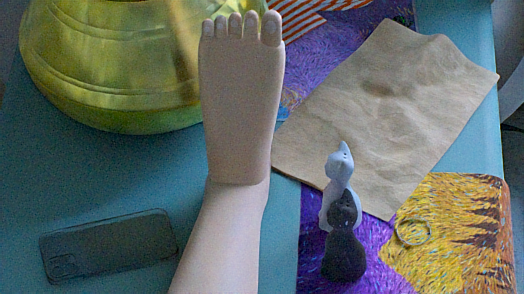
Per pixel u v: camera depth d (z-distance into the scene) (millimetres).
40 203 1729
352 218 1574
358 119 1810
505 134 2771
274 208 1720
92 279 1651
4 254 1676
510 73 2142
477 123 1811
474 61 1886
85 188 1744
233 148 1615
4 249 1681
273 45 1581
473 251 1671
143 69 1663
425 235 1688
